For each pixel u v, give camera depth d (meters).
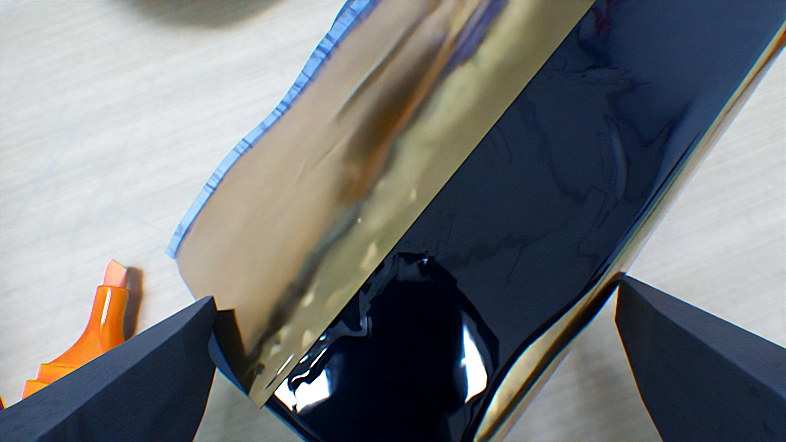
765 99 0.156
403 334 0.080
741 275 0.144
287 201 0.112
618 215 0.083
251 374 0.081
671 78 0.088
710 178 0.151
